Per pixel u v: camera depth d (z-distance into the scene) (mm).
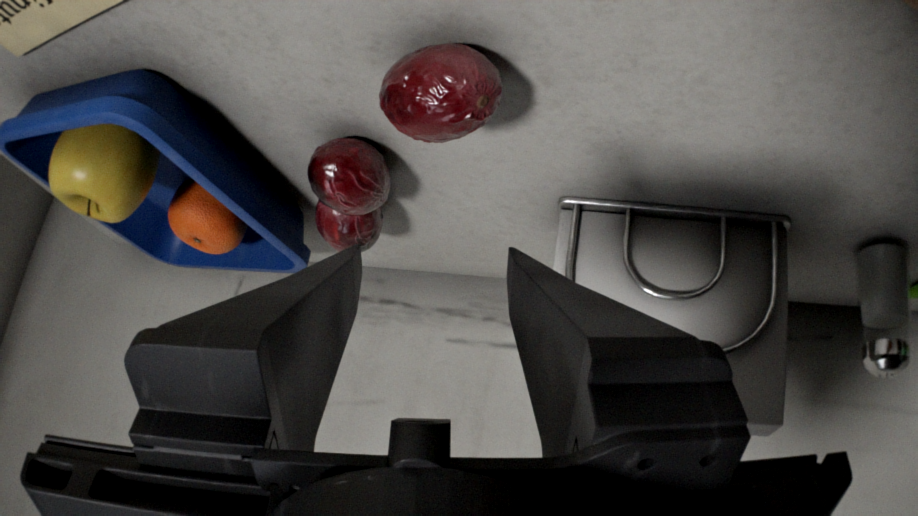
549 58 305
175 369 121
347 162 379
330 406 584
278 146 432
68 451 126
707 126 325
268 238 461
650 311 389
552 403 149
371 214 443
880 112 276
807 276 452
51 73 388
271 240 463
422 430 104
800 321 511
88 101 349
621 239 411
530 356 167
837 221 375
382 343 598
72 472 121
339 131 402
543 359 155
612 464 113
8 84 408
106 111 338
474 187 435
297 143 424
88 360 674
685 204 400
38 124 364
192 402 126
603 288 401
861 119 285
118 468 124
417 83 291
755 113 305
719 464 114
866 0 220
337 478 101
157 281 692
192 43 341
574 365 131
